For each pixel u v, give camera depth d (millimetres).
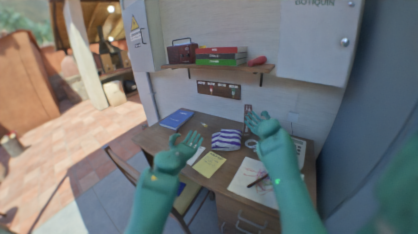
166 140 807
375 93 285
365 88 345
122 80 4221
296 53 472
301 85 641
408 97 161
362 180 267
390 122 210
